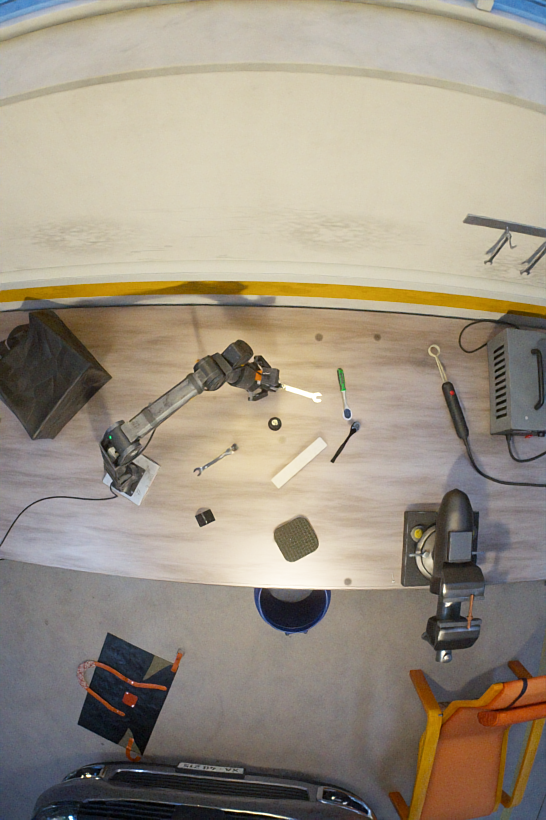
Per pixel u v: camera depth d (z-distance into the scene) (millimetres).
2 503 1618
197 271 1345
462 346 1676
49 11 591
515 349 1481
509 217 990
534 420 1454
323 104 701
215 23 615
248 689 2363
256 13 618
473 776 2002
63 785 1610
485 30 619
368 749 2311
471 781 1989
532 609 2397
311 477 1627
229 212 1086
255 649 2390
